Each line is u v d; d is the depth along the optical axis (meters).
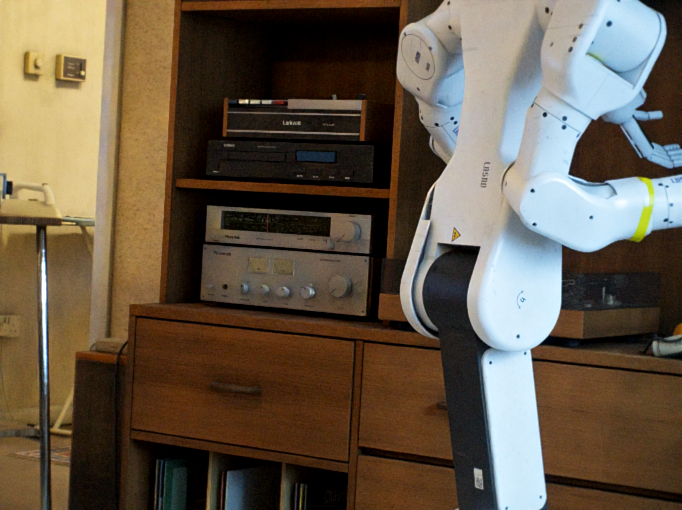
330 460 3.443
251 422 3.545
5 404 6.848
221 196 3.942
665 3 3.531
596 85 2.465
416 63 2.879
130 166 4.344
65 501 5.409
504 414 2.655
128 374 3.726
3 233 6.780
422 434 3.321
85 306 7.204
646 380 3.067
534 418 2.687
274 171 3.680
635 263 3.565
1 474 5.841
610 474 3.104
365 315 3.557
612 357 3.101
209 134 3.891
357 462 3.403
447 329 2.684
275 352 3.513
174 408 3.657
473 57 2.702
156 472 3.762
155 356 3.686
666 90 3.529
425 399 3.317
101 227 4.378
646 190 2.547
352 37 3.951
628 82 2.508
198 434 3.621
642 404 3.071
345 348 3.419
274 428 3.513
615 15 2.449
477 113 2.672
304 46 4.025
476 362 2.635
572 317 3.171
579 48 2.433
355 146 3.568
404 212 3.498
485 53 2.678
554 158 2.494
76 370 4.034
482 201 2.628
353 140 3.574
